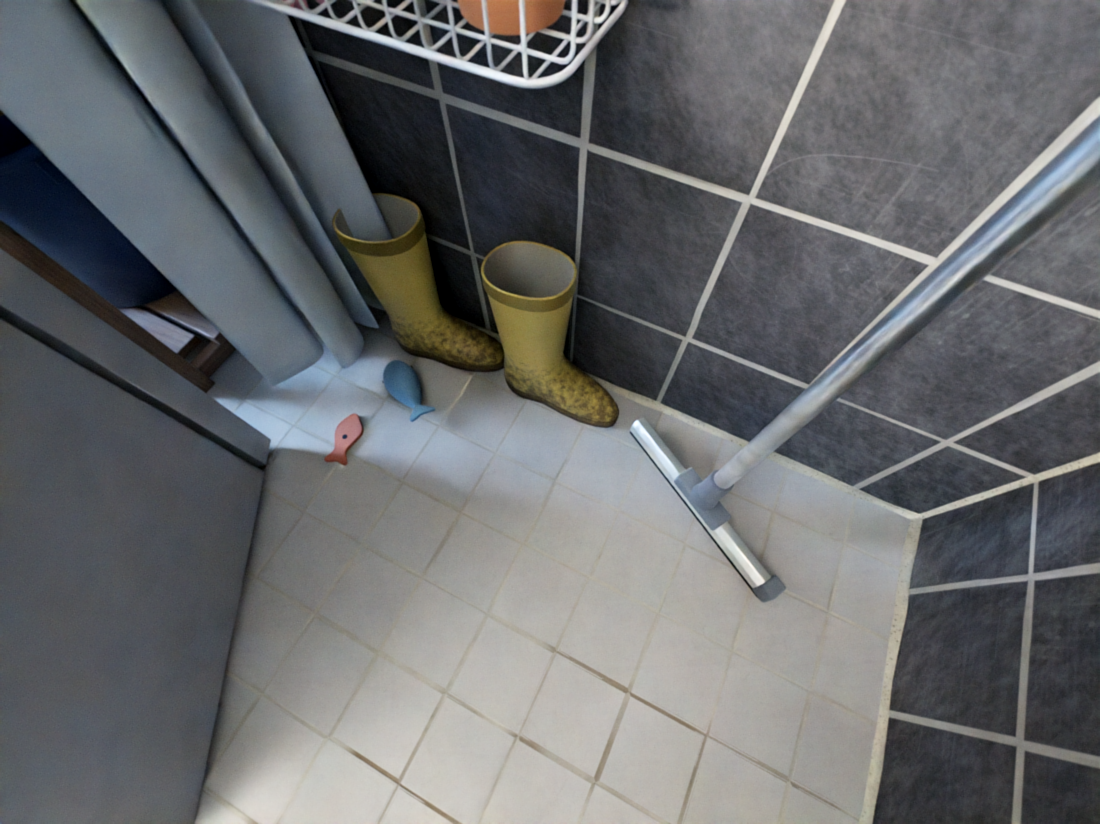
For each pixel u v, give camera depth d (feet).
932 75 0.916
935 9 0.842
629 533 2.154
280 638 1.956
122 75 1.236
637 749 1.806
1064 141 0.911
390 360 2.536
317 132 1.670
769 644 1.965
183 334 2.358
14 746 1.121
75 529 1.298
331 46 1.503
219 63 1.315
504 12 0.870
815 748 1.813
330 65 1.568
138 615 1.479
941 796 1.480
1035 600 1.465
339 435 2.318
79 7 1.276
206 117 1.293
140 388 1.540
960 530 1.901
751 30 0.985
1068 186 0.734
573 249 1.765
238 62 1.418
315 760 1.781
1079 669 1.260
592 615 2.005
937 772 1.530
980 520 1.822
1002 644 1.507
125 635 1.430
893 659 1.937
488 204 1.773
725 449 2.335
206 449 1.826
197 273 1.688
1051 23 0.795
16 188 1.761
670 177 1.345
